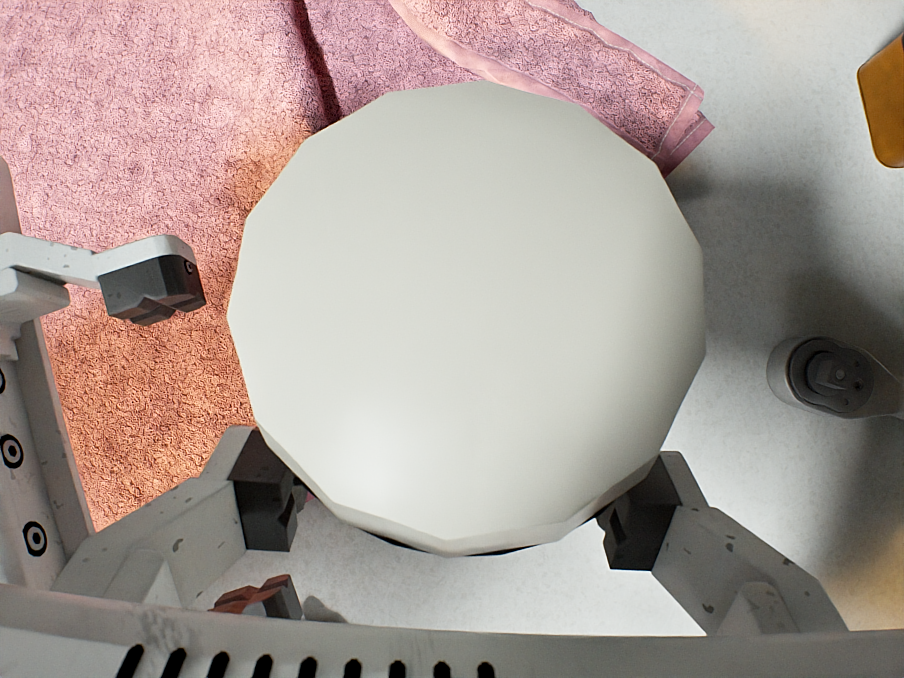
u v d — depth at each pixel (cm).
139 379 29.9
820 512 27.8
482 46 29.1
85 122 31.2
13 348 12.9
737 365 28.6
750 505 28.0
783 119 29.4
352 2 30.8
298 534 29.2
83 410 30.0
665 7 30.2
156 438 29.6
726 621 7.9
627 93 28.6
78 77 31.5
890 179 28.8
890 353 28.2
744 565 8.2
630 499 9.4
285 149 28.6
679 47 30.0
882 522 27.5
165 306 12.7
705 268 29.0
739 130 29.5
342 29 30.7
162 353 29.9
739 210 29.2
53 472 12.8
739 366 28.6
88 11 31.8
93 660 5.4
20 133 31.4
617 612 28.0
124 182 30.8
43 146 31.3
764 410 28.3
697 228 29.2
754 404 28.4
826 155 29.1
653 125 28.4
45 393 13.0
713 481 28.2
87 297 30.4
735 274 28.9
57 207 30.9
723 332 28.8
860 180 28.9
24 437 12.5
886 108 27.3
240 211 30.2
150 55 31.3
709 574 8.9
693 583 9.2
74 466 13.0
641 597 28.0
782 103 29.4
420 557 28.8
